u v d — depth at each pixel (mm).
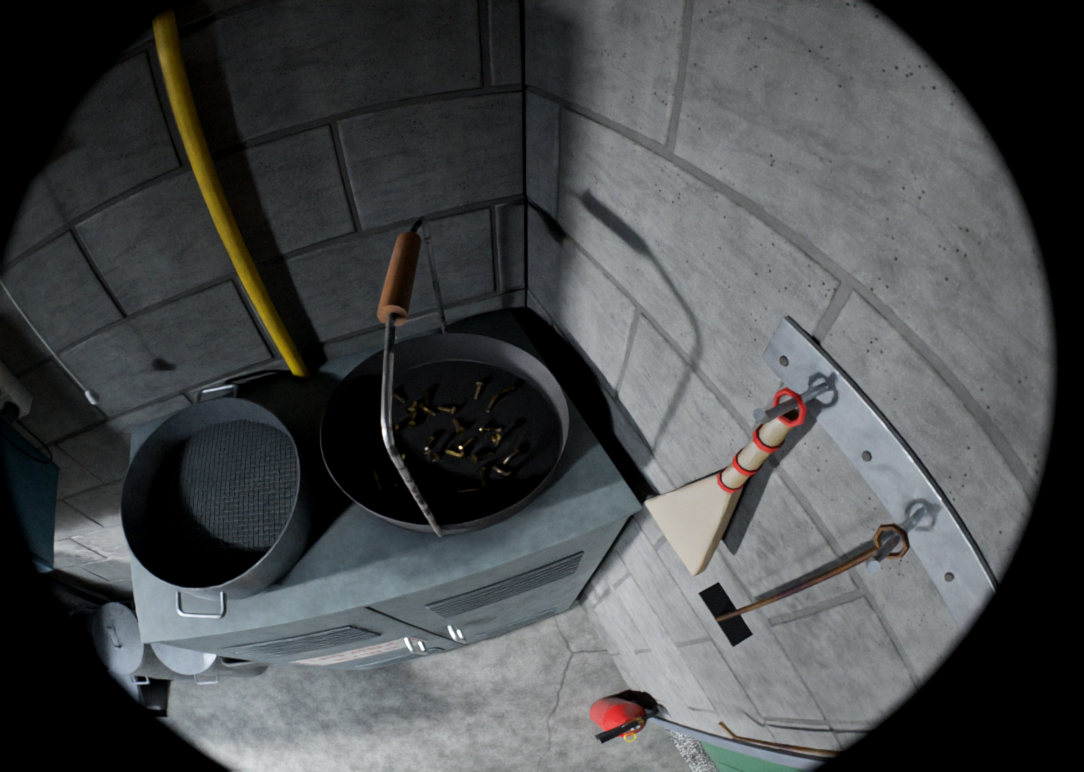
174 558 514
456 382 729
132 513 518
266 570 483
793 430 339
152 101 335
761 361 354
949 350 182
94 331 508
